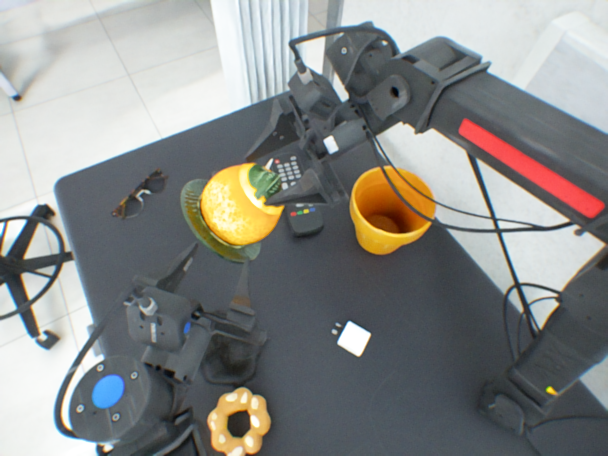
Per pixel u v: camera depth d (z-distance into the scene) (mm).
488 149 305
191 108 1859
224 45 910
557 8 484
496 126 287
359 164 795
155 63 2026
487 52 599
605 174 245
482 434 546
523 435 546
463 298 649
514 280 432
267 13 863
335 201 404
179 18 2239
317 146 427
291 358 594
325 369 587
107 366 286
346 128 409
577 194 262
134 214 722
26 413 1168
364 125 413
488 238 787
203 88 1934
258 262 676
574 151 258
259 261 677
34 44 2086
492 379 573
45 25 2176
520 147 279
